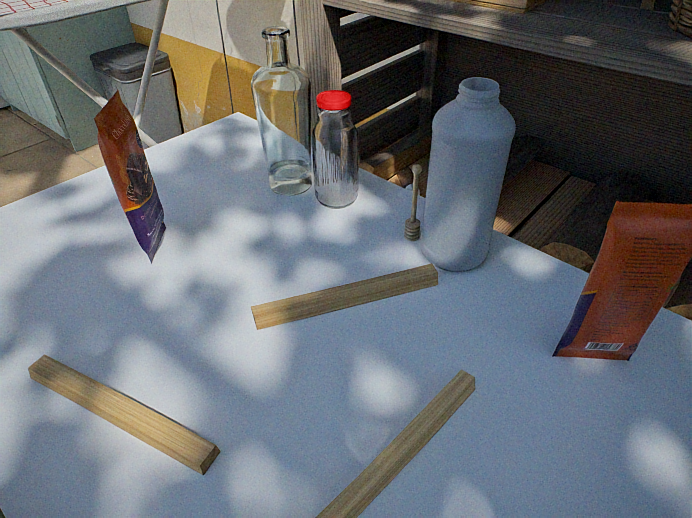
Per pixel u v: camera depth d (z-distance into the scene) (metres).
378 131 1.291
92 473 0.430
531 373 0.504
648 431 0.454
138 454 0.443
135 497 0.414
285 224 0.700
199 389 0.494
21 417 0.473
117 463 0.437
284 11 1.638
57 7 1.046
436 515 0.401
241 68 1.937
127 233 0.689
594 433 0.453
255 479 0.425
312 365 0.515
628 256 0.405
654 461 0.432
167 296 0.594
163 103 2.242
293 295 0.593
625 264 0.410
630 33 0.700
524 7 0.775
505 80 1.244
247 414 0.472
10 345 0.540
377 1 0.848
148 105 2.191
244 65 1.916
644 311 0.444
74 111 2.281
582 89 1.134
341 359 0.520
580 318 0.464
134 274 0.624
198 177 0.798
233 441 0.451
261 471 0.430
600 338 0.473
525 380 0.497
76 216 0.721
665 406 0.473
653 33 0.704
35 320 0.567
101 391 0.476
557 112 1.198
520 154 1.160
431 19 0.789
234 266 0.633
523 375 0.502
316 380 0.500
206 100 2.215
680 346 0.527
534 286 0.599
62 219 0.716
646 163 1.123
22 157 2.331
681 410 0.470
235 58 1.931
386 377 0.502
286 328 0.553
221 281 0.613
